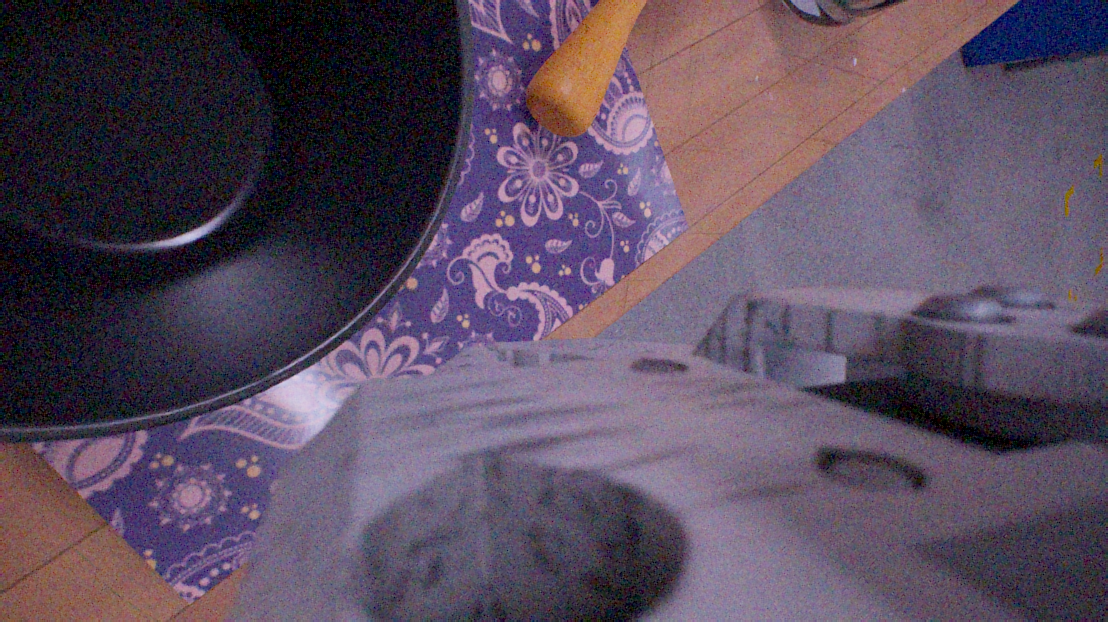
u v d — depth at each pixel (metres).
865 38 0.330
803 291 0.060
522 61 0.211
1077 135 3.076
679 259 0.270
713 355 0.061
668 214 0.260
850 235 1.991
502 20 0.205
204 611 0.178
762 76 0.286
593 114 0.201
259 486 0.180
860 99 0.335
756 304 0.056
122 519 0.161
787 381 0.060
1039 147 2.809
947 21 0.378
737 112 0.279
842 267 1.989
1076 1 1.923
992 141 2.513
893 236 2.150
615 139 0.239
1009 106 2.565
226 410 0.172
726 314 0.059
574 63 0.194
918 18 0.358
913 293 0.057
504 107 0.210
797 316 0.052
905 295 0.056
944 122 2.257
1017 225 2.776
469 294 0.211
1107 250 3.613
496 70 0.206
